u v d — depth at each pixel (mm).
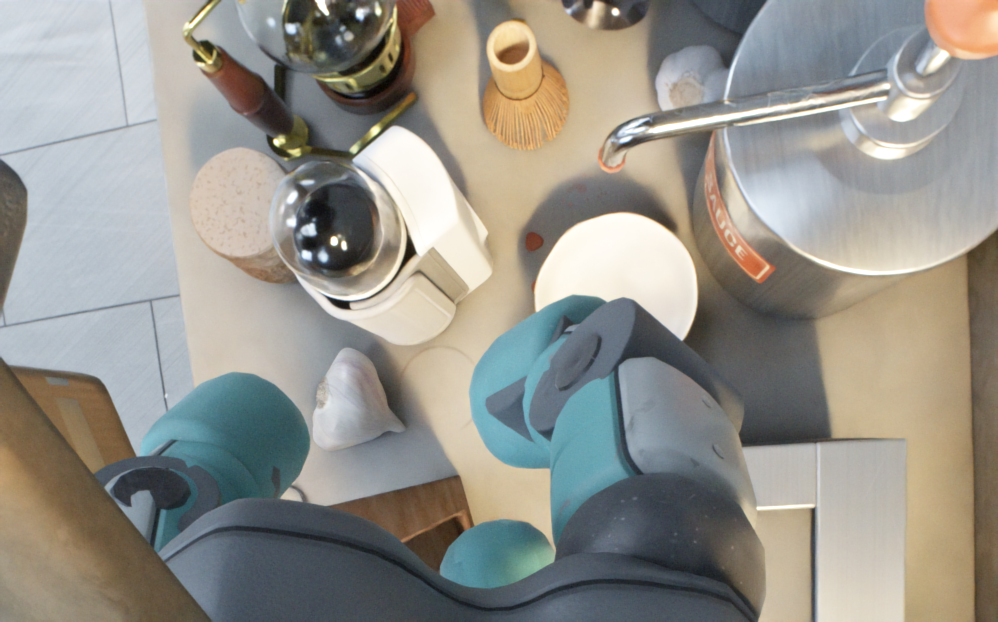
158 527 142
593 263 595
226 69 490
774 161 402
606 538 98
